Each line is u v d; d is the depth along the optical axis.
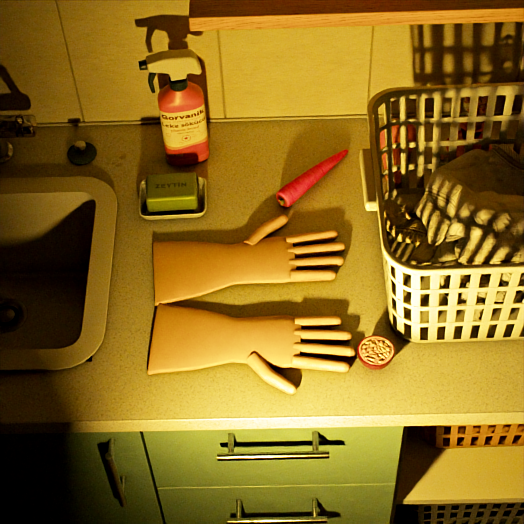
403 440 1.708
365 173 1.548
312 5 1.495
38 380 1.613
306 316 1.649
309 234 1.741
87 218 1.870
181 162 1.853
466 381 1.587
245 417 1.563
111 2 1.717
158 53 1.692
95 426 1.578
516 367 1.598
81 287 1.962
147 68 1.693
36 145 1.904
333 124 1.910
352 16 1.487
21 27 1.757
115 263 1.740
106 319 1.675
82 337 1.646
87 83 1.855
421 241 1.708
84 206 1.849
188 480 1.775
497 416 1.560
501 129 1.707
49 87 1.863
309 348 1.611
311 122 1.915
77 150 1.866
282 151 1.875
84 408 1.581
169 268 1.717
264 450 1.692
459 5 1.484
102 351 1.640
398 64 1.824
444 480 1.926
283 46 1.791
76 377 1.614
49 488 1.796
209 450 1.691
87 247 1.928
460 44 1.790
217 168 1.857
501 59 1.816
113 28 1.759
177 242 1.752
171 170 1.858
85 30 1.762
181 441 1.667
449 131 1.891
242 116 1.920
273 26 1.500
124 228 1.784
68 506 1.853
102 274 1.717
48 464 1.727
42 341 1.894
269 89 1.869
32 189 1.830
